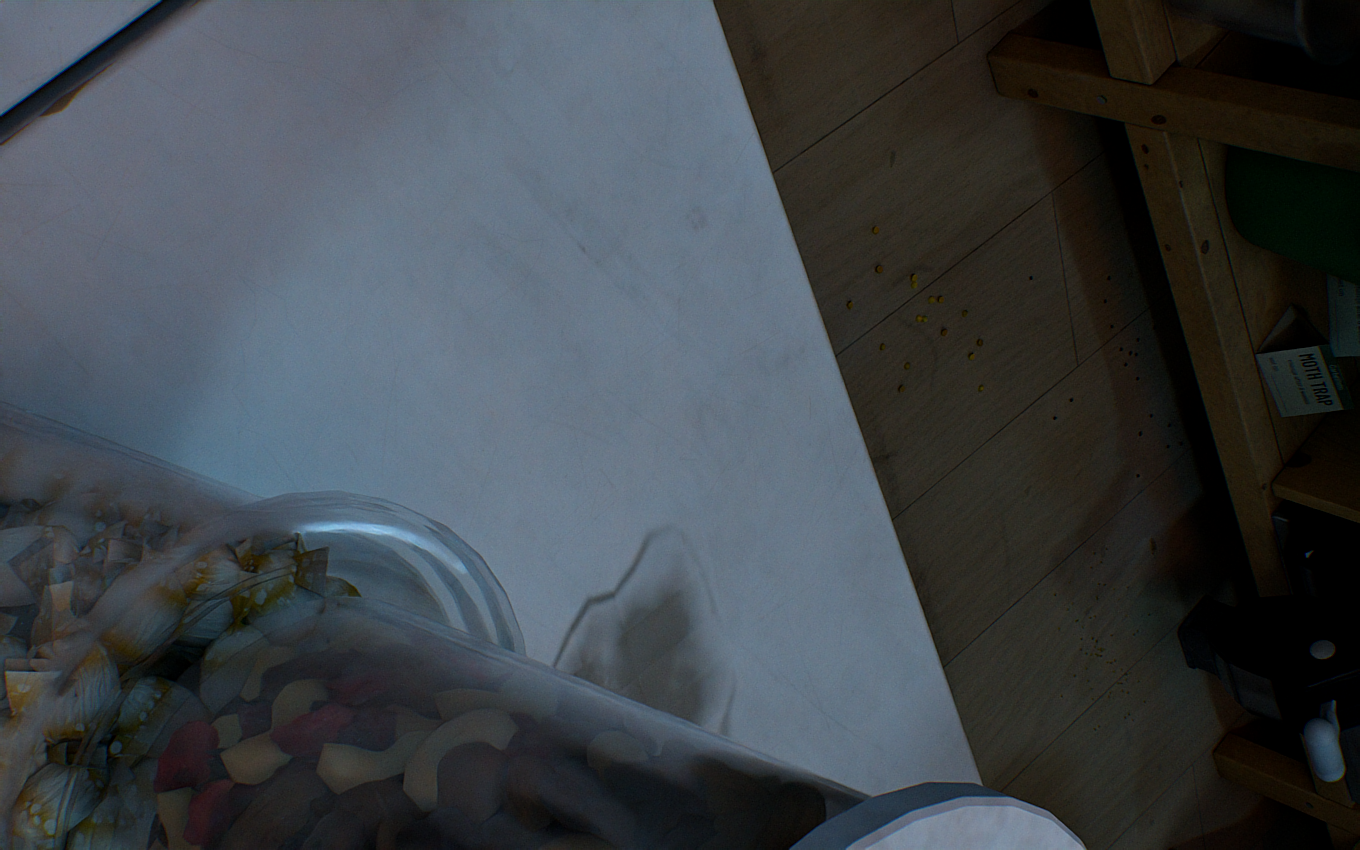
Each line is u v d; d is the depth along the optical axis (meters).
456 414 0.643
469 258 0.632
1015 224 2.186
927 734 0.833
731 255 0.701
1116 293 2.325
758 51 1.897
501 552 0.669
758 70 1.902
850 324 2.063
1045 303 2.250
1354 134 1.858
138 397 0.573
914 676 0.819
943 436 2.196
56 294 0.550
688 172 0.680
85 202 0.549
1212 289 2.121
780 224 0.712
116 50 0.549
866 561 0.784
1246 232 2.108
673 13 0.659
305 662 0.415
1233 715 2.699
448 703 0.401
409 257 0.618
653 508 0.707
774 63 1.913
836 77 1.967
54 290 0.549
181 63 0.557
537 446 0.667
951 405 2.192
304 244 0.594
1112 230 2.293
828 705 0.790
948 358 2.170
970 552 2.273
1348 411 2.307
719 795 0.371
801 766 0.789
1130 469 2.424
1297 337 2.239
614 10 0.644
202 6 0.557
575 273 0.660
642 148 0.665
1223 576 2.605
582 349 0.669
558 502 0.679
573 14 0.635
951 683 2.308
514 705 0.404
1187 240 2.085
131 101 0.550
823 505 0.761
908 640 0.811
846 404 0.756
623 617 0.710
